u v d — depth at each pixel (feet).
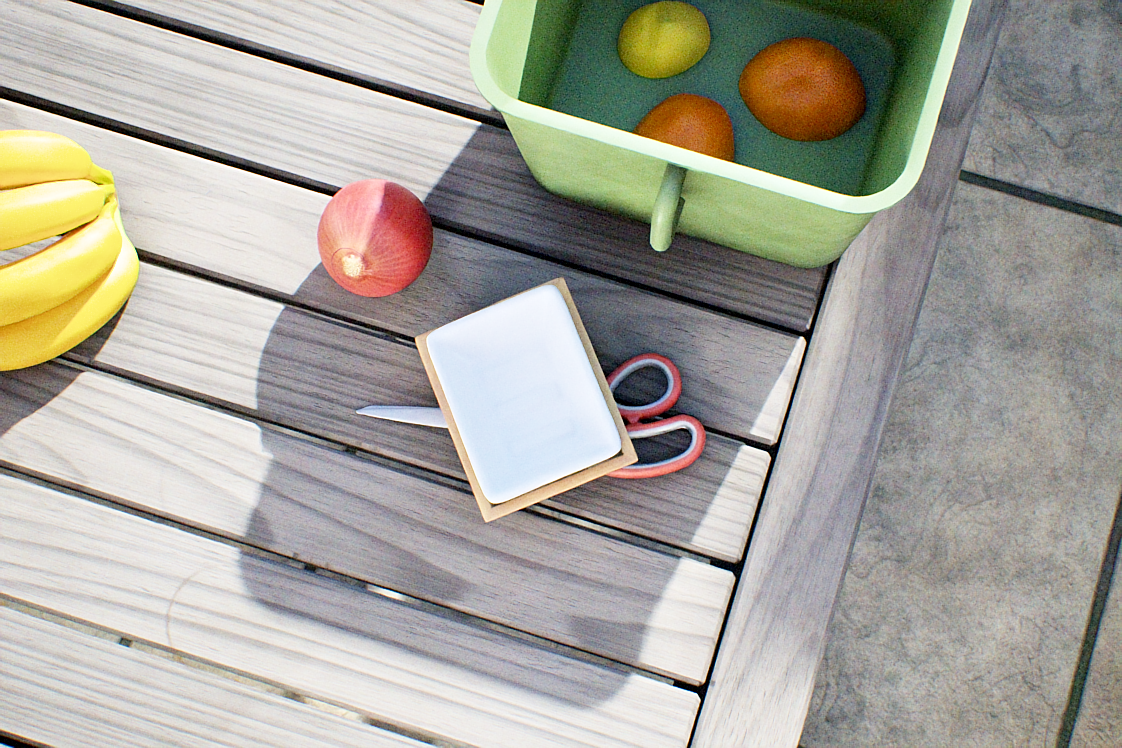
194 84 4.083
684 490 3.860
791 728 3.747
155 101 4.076
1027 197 6.512
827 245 3.710
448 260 3.979
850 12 4.040
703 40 4.021
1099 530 6.228
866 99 4.032
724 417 3.895
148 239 4.006
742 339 3.927
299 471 3.885
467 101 4.062
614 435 3.683
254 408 3.917
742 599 3.807
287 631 3.808
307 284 3.976
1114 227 6.463
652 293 3.959
